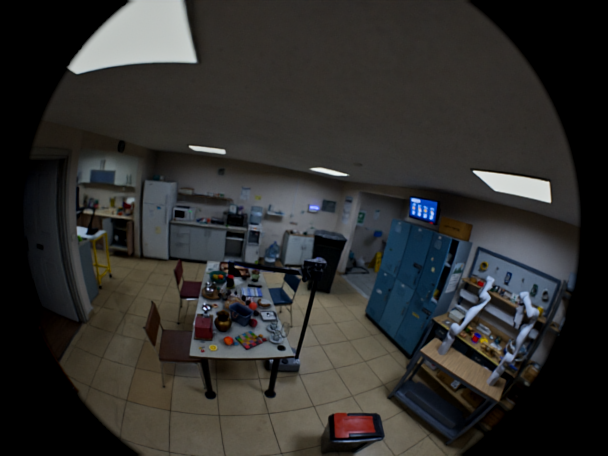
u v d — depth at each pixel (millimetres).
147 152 3292
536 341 826
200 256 4129
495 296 1454
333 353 2354
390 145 1174
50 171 919
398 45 308
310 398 1596
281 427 1199
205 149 2950
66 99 430
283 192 5000
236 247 4912
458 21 151
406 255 2691
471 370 1060
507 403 642
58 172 1082
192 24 278
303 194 5171
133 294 2422
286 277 2938
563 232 805
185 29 288
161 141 2363
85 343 1129
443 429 895
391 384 1801
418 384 1524
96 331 1397
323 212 5458
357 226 5906
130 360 1338
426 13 175
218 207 4590
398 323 2580
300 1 232
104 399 707
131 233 3339
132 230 3376
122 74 446
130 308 2108
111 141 1890
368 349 2476
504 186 976
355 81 542
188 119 1241
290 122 1153
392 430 1138
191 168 4178
